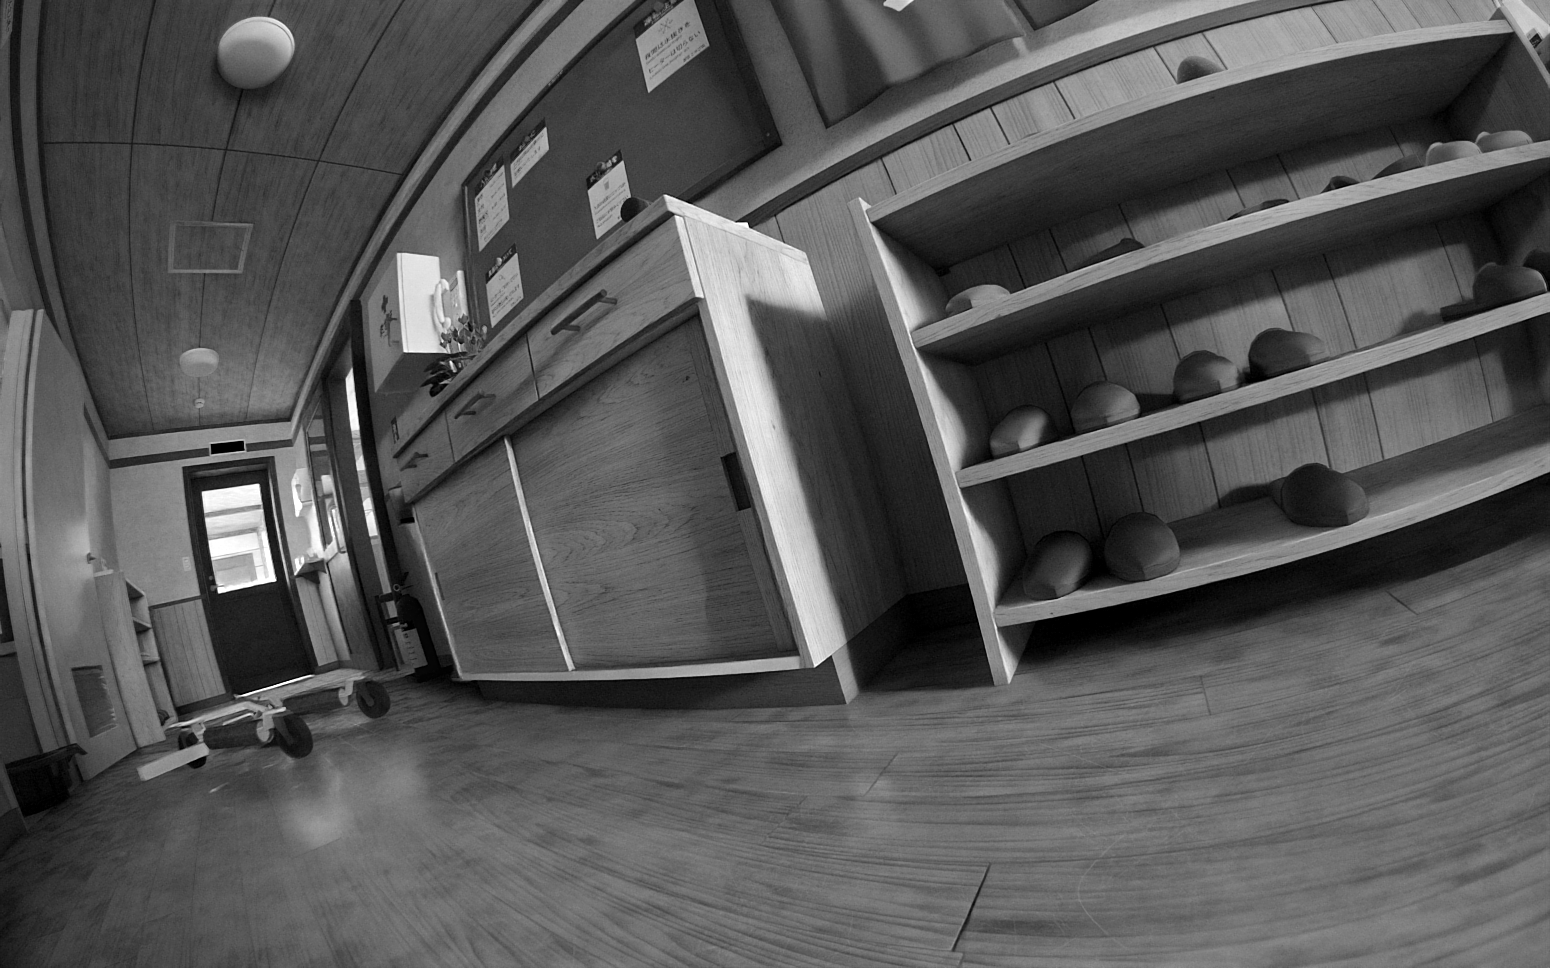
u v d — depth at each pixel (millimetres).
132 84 618
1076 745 458
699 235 754
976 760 499
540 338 898
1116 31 685
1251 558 498
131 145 816
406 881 425
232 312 2152
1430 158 359
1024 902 285
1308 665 394
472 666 1270
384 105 1559
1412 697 263
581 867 451
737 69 1052
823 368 969
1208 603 649
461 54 1518
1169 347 756
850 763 574
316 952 273
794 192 1033
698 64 1102
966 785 459
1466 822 137
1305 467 540
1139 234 750
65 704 713
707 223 779
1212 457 743
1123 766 394
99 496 1842
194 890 317
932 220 703
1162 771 363
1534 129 215
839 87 901
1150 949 204
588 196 1325
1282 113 475
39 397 792
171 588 2564
